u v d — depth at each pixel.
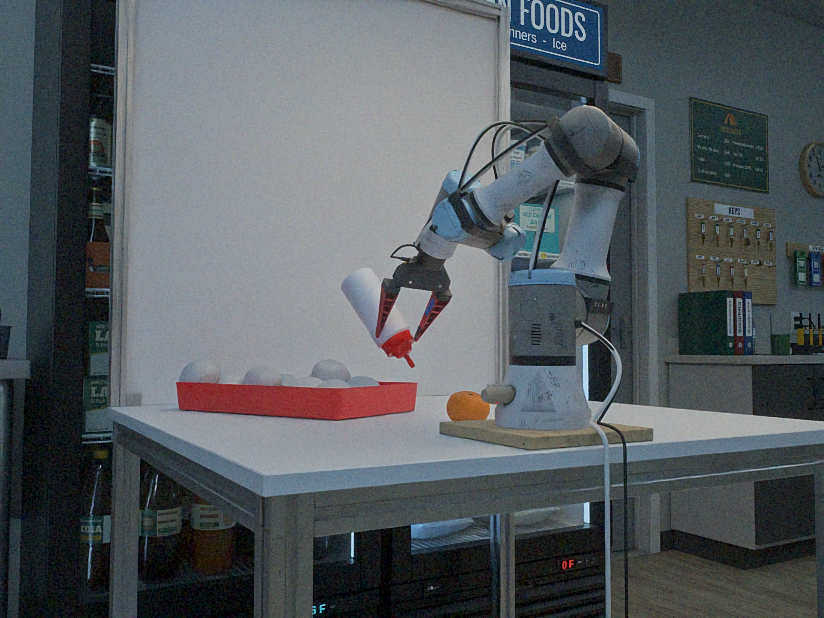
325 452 0.884
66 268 1.602
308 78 1.802
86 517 1.707
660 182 3.668
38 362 1.871
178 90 1.652
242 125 1.718
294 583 0.759
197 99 1.671
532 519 2.352
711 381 3.417
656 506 3.548
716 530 3.372
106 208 1.808
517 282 1.025
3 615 1.675
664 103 3.705
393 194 1.901
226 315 1.683
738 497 3.283
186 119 1.658
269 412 1.334
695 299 3.567
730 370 3.334
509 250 1.207
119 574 1.501
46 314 1.733
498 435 0.957
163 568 1.773
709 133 3.848
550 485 0.926
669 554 3.510
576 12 2.347
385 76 1.904
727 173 3.904
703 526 3.431
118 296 1.552
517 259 2.709
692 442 1.020
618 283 3.610
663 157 3.686
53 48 1.768
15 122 2.296
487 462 0.858
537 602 2.196
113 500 1.528
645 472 0.991
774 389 3.289
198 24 1.679
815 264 4.183
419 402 1.692
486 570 2.107
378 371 1.860
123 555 1.516
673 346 3.646
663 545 3.569
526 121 1.095
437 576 2.020
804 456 1.168
